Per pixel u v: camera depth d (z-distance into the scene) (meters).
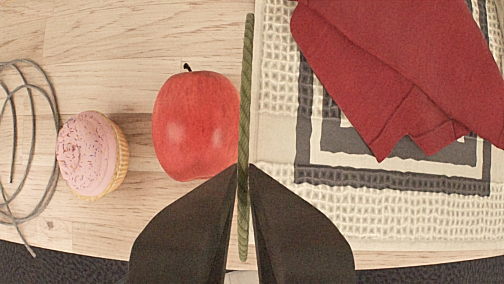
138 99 0.266
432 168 0.261
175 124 0.197
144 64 0.266
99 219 0.264
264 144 0.262
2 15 0.269
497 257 1.101
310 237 0.079
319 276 0.071
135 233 0.264
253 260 0.263
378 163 0.261
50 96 0.267
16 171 0.266
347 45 0.244
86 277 1.110
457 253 0.262
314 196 0.261
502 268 1.100
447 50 0.247
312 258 0.072
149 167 0.265
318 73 0.253
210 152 0.201
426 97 0.245
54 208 0.265
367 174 0.261
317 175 0.261
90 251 0.264
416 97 0.243
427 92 0.242
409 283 1.103
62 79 0.267
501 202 0.260
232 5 0.267
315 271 0.071
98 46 0.267
